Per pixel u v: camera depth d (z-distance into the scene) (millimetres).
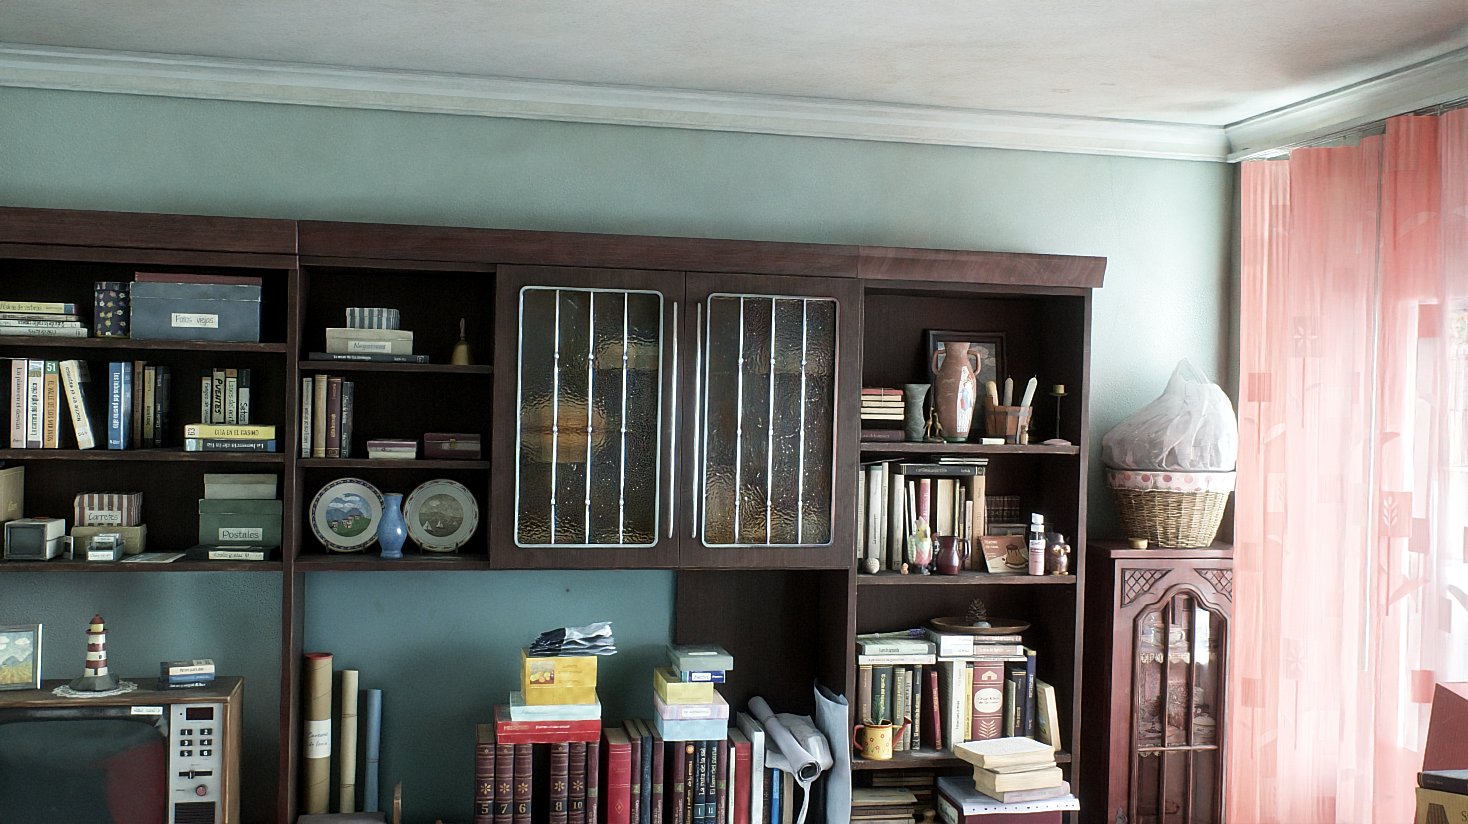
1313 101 3429
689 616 3609
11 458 3034
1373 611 3083
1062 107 3629
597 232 3560
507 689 3534
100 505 3224
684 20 2852
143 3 2821
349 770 3389
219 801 2997
